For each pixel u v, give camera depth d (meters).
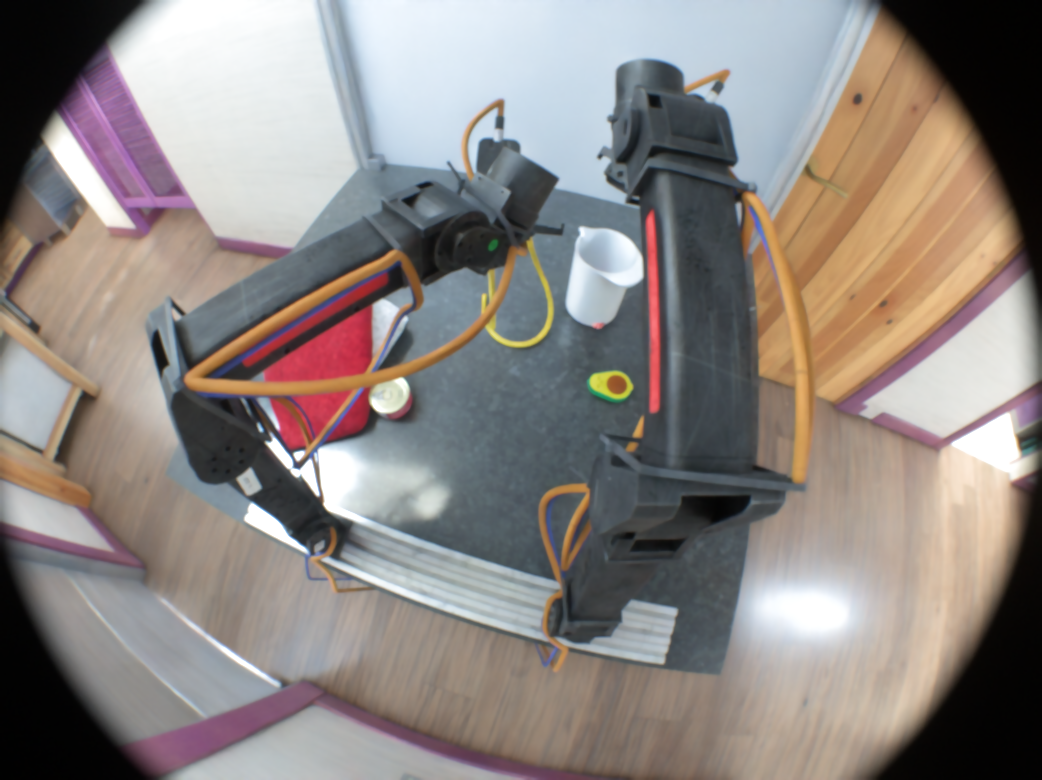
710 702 1.043
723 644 0.525
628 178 0.258
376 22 0.629
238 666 1.002
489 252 0.341
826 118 0.509
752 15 0.427
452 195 0.306
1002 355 0.778
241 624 1.135
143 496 1.313
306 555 0.540
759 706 1.011
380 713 1.040
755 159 0.699
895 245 0.786
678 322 0.192
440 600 0.542
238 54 0.822
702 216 0.199
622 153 0.253
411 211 0.287
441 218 0.285
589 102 0.725
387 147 0.970
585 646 0.510
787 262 0.242
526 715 1.055
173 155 1.293
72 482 1.202
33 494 0.874
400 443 0.674
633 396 0.716
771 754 0.903
